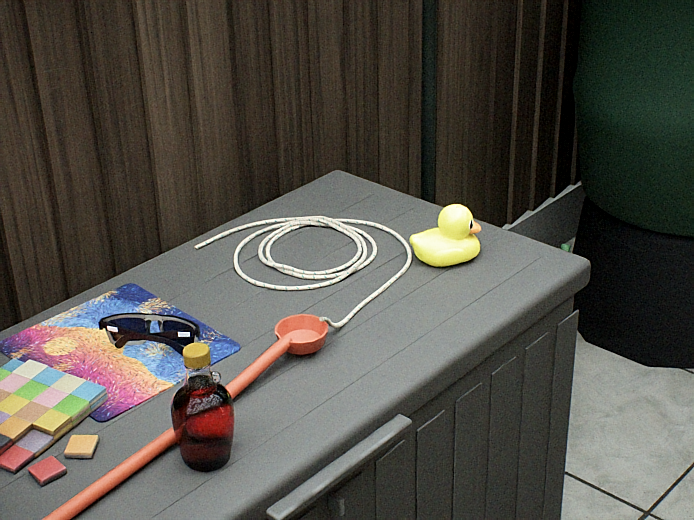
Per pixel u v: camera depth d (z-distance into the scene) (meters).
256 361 1.460
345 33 2.098
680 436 2.279
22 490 1.300
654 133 2.234
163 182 1.865
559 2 2.620
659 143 2.242
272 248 1.786
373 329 1.576
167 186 1.876
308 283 1.689
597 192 2.441
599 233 2.498
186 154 1.896
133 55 1.748
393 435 1.416
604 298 2.515
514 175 2.697
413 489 1.569
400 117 2.302
